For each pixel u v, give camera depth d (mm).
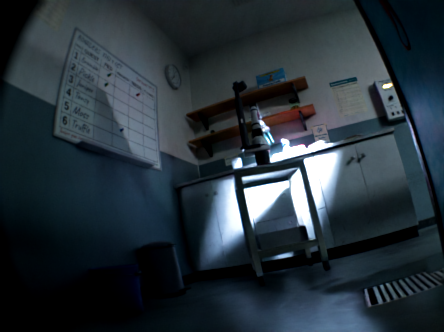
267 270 2250
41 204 954
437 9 441
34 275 756
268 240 1752
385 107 2754
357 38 3042
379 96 2811
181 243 2285
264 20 3077
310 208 1781
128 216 1701
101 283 1009
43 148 1034
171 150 2549
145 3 2206
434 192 820
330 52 3058
